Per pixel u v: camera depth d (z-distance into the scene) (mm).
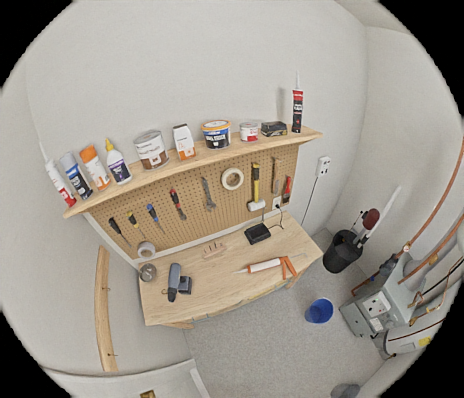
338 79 664
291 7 298
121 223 744
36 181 300
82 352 185
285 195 1031
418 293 345
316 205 1506
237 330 1266
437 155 311
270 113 714
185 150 521
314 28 398
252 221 1214
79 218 595
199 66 471
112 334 426
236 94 601
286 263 912
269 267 911
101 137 488
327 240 1922
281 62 540
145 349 571
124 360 356
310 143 938
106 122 463
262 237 1083
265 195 1032
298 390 554
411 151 591
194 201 847
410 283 457
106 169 578
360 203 1373
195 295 846
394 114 629
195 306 790
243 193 945
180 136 484
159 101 510
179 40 367
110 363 256
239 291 845
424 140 413
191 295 846
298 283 1569
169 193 758
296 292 1491
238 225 1179
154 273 959
